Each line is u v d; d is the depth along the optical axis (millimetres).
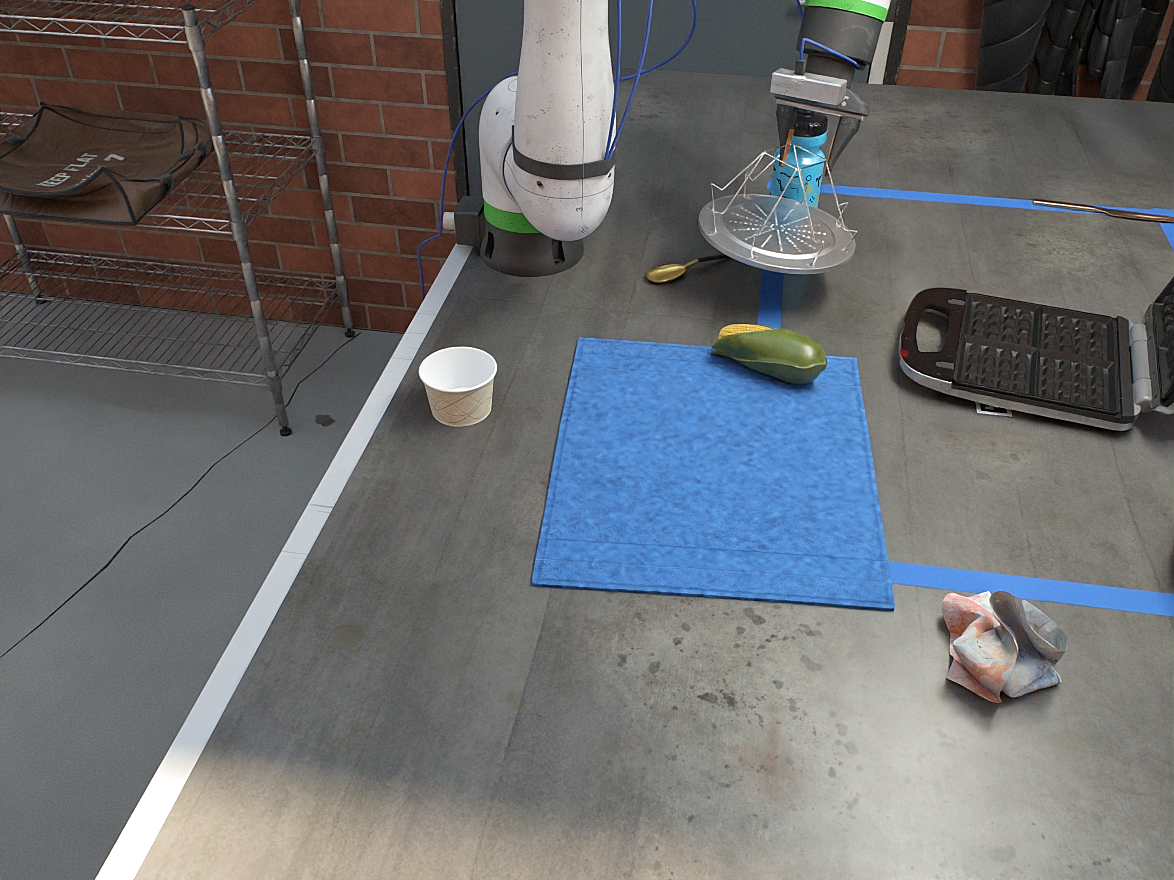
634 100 2055
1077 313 1398
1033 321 1396
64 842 1834
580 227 1311
